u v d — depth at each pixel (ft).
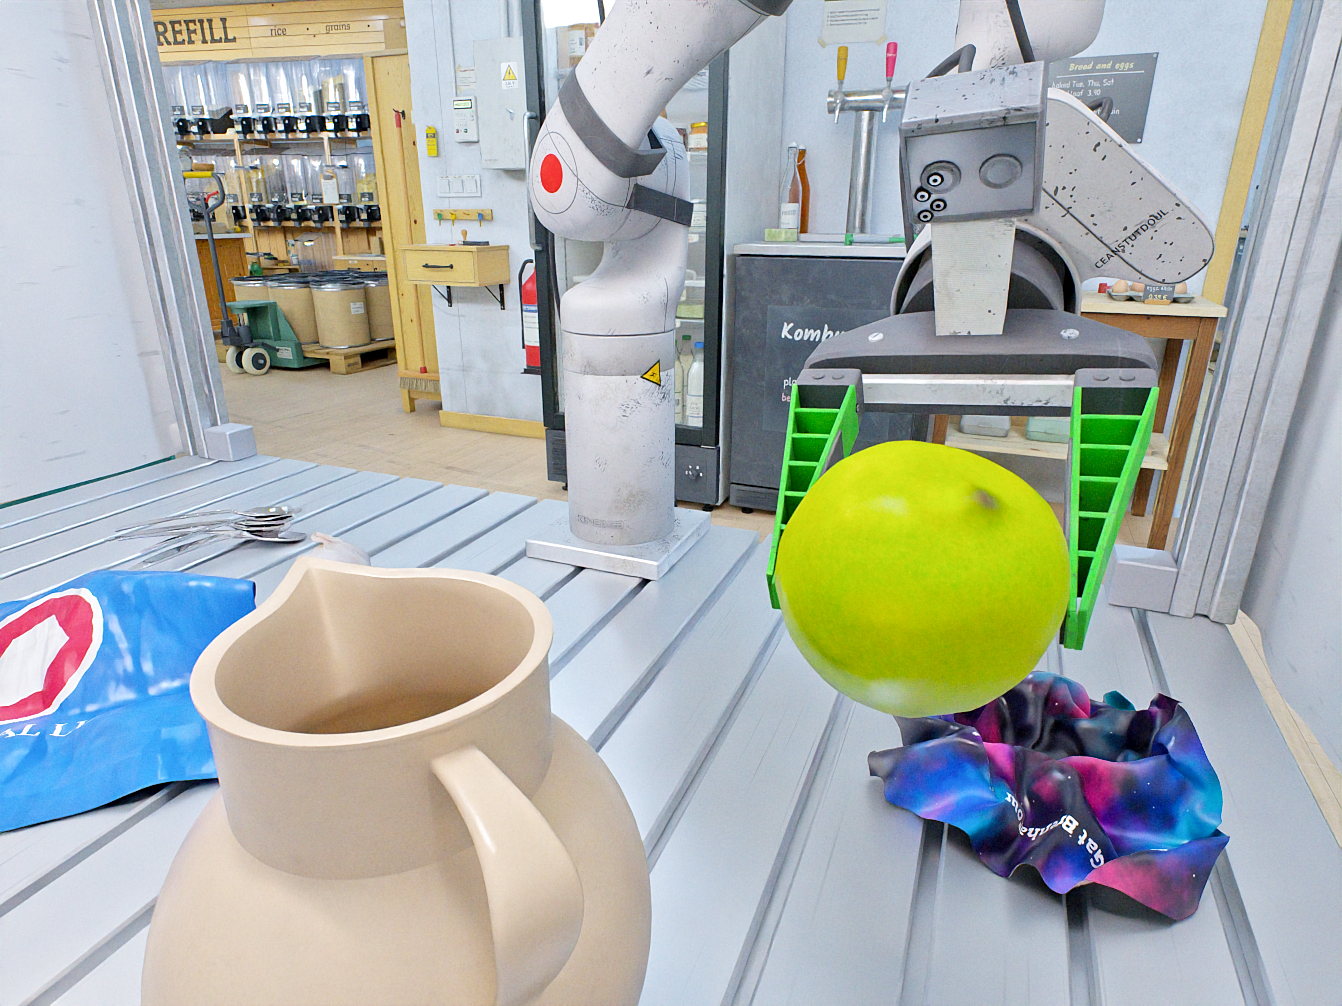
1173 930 1.048
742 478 8.720
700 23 1.500
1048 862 1.094
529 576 2.069
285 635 0.752
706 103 9.306
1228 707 1.525
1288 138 1.524
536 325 10.832
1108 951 1.018
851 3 8.608
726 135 7.618
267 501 2.605
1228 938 1.082
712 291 8.036
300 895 0.594
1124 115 7.962
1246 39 7.432
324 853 0.588
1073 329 0.893
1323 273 1.565
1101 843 1.125
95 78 2.664
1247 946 1.045
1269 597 1.775
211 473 2.885
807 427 0.920
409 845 0.598
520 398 11.951
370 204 23.820
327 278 18.180
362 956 0.579
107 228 2.763
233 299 21.580
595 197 1.780
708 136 7.574
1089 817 1.142
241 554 2.199
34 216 2.543
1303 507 1.616
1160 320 7.193
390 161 12.181
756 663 1.709
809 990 0.965
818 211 9.420
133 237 2.848
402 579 0.809
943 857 1.167
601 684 1.594
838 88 8.152
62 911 1.073
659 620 1.846
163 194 2.764
